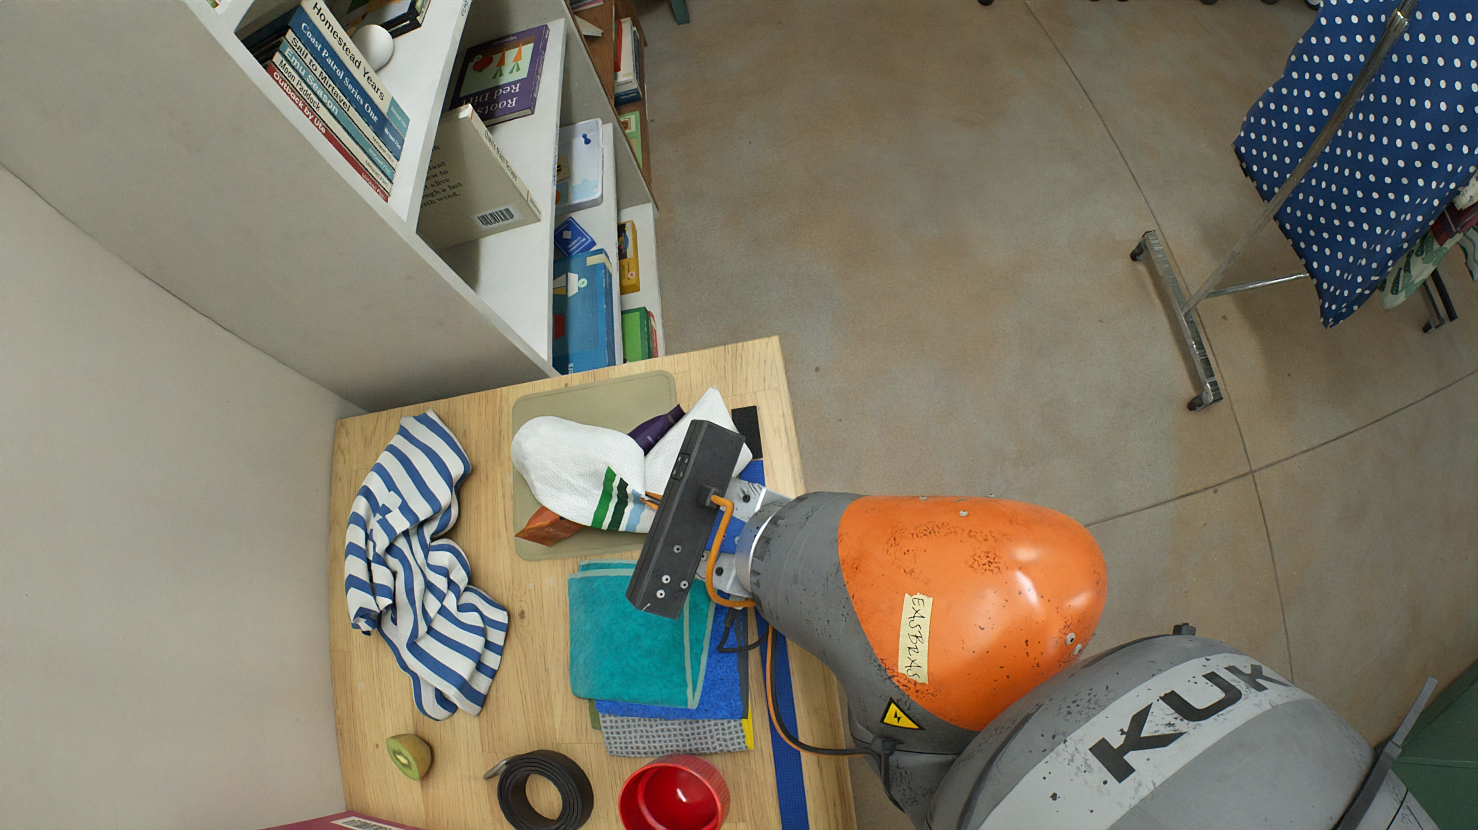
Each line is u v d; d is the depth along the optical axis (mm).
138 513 391
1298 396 1241
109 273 390
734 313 1601
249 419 574
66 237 334
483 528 638
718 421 577
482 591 600
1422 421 1100
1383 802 63
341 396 750
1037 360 1422
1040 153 1653
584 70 1242
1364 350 1232
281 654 530
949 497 327
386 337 632
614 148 1378
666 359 682
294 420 653
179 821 300
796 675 535
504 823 505
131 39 234
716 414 577
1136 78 1721
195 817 321
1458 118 425
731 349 675
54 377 315
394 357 676
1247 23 1777
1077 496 1282
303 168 388
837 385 1483
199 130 322
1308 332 1296
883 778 274
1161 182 1554
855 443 1422
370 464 693
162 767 314
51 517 288
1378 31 549
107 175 317
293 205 420
